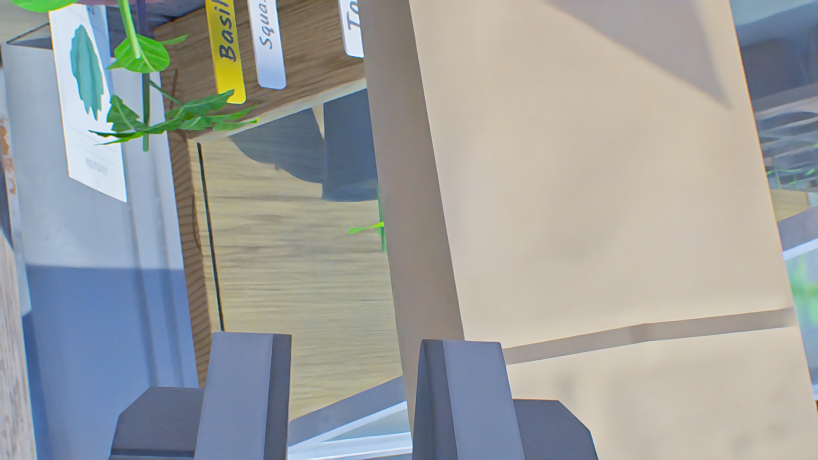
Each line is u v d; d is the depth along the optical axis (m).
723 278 0.552
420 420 0.139
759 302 0.554
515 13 0.548
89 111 0.809
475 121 0.534
